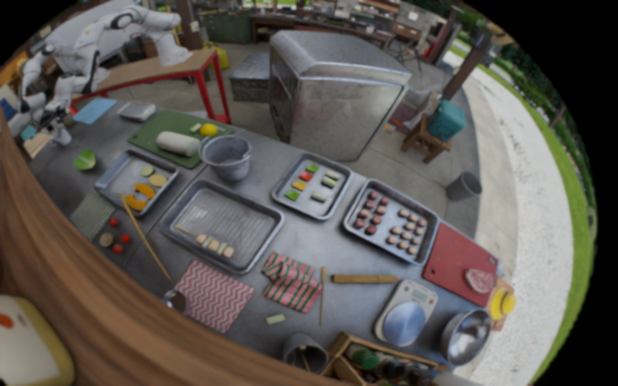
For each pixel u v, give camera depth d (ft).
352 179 1.923
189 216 1.772
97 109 2.450
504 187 5.259
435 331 1.404
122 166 1.970
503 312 2.330
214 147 1.721
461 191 4.313
